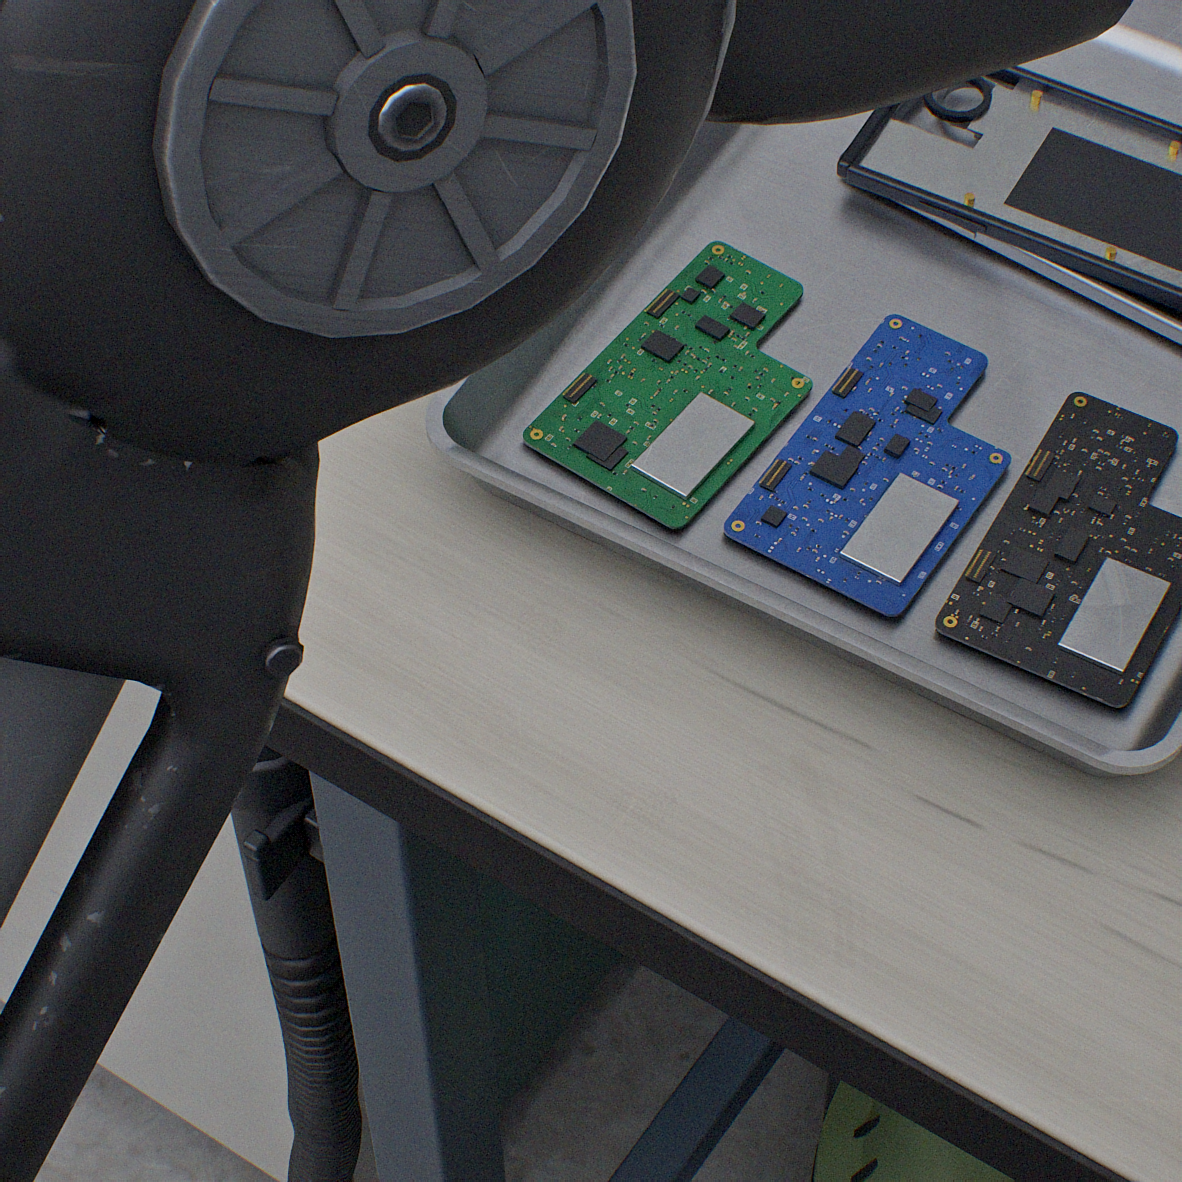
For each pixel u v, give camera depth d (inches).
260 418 12.92
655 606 35.16
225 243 11.98
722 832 33.27
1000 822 33.26
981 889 32.75
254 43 11.57
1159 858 32.93
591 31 12.28
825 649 34.40
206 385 12.63
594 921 33.58
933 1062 31.53
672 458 36.10
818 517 35.64
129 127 11.63
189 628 13.59
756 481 35.98
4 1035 14.81
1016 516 35.58
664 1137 61.76
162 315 12.25
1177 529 35.42
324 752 34.69
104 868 14.33
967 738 33.95
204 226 11.89
